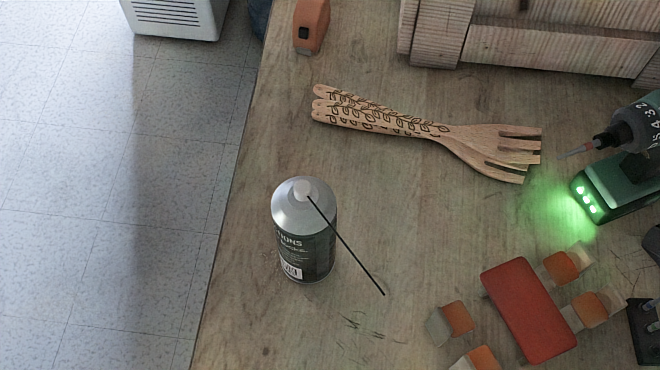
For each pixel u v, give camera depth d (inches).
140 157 71.81
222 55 79.12
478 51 31.73
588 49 30.55
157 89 76.53
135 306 63.27
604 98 32.47
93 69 78.05
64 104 75.45
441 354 26.09
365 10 35.48
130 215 68.23
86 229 67.42
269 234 28.75
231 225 28.97
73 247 66.40
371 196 29.70
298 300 27.22
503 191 29.82
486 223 29.01
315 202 22.11
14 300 63.59
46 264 65.47
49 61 78.68
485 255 28.23
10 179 70.43
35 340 61.61
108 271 65.09
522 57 31.70
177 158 71.74
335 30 34.75
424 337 26.43
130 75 77.59
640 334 25.93
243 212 29.30
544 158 30.71
